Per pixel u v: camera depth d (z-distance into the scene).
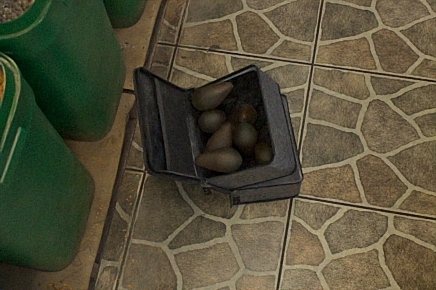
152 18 1.854
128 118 1.758
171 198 1.773
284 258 1.694
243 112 1.515
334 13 1.968
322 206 1.741
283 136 1.508
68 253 1.531
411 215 1.719
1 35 1.099
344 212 1.732
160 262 1.707
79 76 1.378
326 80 1.883
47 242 1.363
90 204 1.628
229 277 1.683
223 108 1.661
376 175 1.766
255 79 1.564
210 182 1.509
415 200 1.734
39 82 1.306
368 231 1.709
